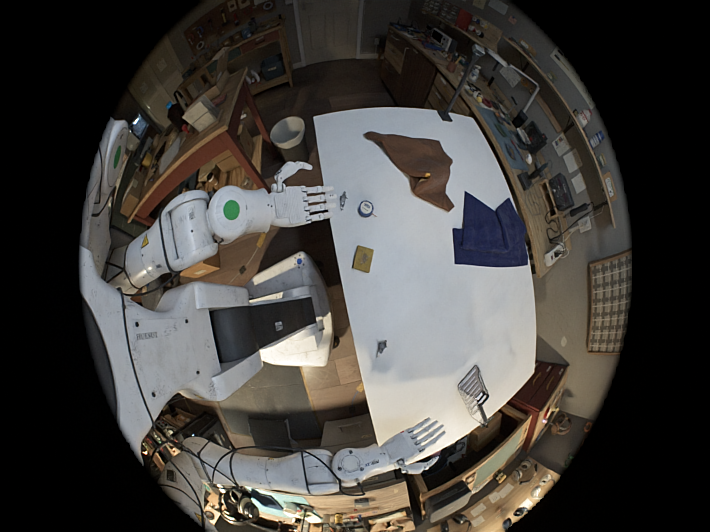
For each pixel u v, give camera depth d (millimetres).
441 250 493
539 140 488
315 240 1274
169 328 130
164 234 142
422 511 335
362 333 451
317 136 531
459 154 555
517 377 439
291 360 797
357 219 493
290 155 1147
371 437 804
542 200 553
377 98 1534
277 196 309
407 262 483
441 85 770
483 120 592
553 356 616
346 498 371
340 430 925
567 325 515
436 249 493
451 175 536
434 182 468
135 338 60
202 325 214
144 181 403
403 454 264
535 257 512
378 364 441
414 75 972
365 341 448
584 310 350
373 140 538
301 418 1074
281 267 861
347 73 1609
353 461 232
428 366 444
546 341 729
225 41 525
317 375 1139
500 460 380
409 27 794
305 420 1073
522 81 382
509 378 439
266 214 272
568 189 362
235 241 1243
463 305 473
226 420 994
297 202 347
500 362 449
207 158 571
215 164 961
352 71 1621
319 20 954
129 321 56
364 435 836
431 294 474
